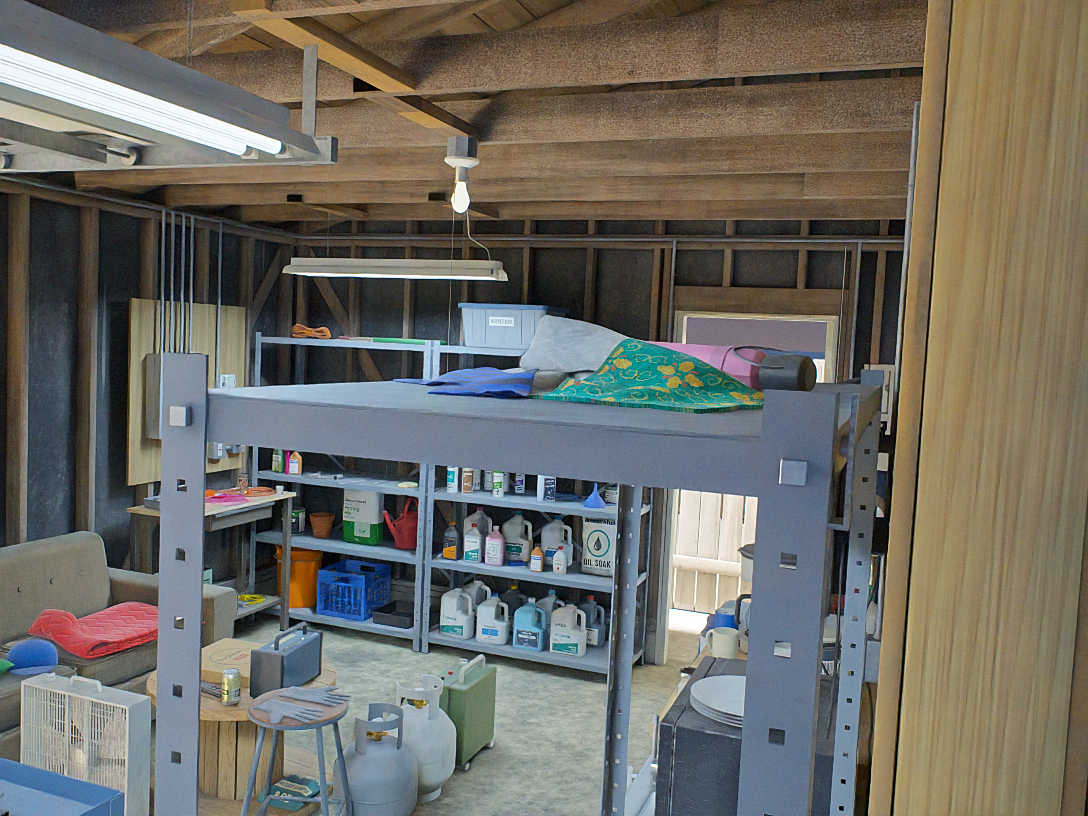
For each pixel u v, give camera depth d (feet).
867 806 7.147
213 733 11.886
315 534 19.476
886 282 16.590
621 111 9.607
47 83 4.249
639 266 18.186
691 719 6.200
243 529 19.279
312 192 15.673
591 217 16.043
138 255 16.858
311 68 7.050
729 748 5.982
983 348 1.547
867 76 16.538
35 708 11.483
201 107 4.558
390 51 8.291
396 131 10.549
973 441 1.559
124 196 17.106
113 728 11.162
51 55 3.751
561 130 9.848
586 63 7.652
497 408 2.137
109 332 16.358
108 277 16.264
